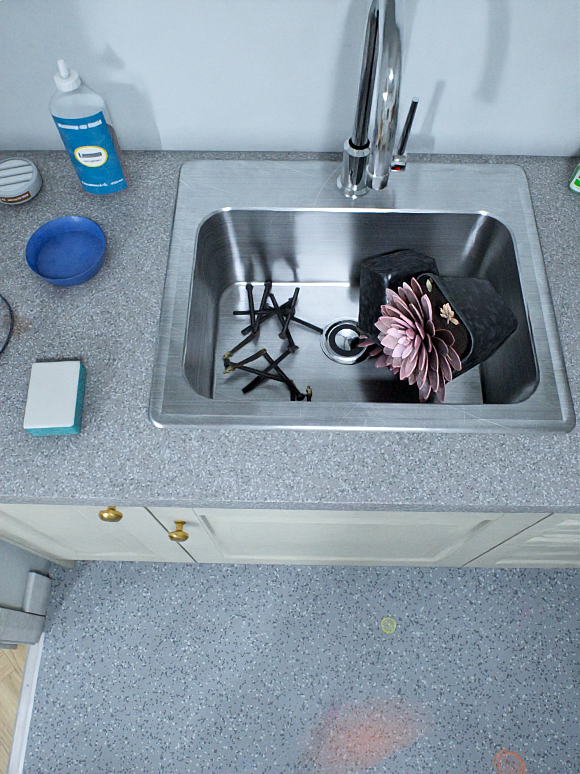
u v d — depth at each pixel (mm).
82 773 1355
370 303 892
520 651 1463
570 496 706
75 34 768
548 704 1412
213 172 921
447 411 750
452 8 729
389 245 954
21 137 924
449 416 747
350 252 970
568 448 731
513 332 790
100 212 891
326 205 892
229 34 766
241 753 1372
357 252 970
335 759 1367
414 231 925
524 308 821
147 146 939
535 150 930
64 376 742
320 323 1005
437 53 785
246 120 890
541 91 833
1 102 865
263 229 928
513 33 756
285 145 933
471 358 764
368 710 1410
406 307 735
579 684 1430
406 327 756
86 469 722
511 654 1460
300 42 775
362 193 894
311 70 812
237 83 833
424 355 726
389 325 772
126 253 859
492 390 922
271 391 952
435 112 870
